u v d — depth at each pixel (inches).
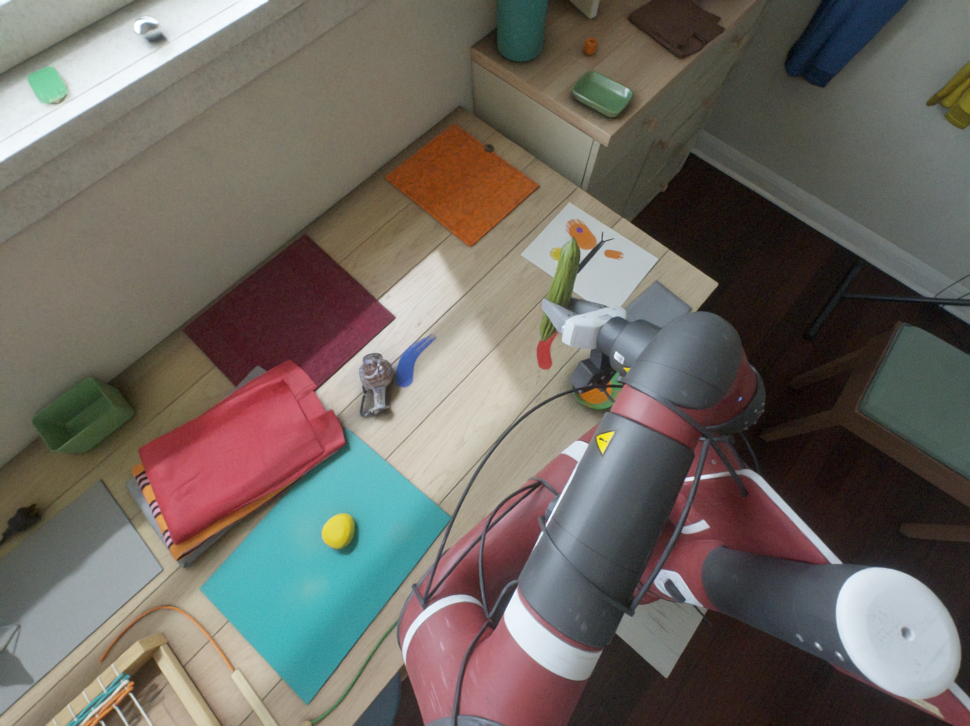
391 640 26.79
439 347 33.46
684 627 32.22
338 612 27.20
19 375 27.32
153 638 26.06
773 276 69.06
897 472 58.68
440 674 15.23
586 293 35.07
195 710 24.97
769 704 49.77
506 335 33.84
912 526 54.75
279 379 31.00
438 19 33.83
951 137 53.02
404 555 28.32
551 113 37.23
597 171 40.12
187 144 25.96
